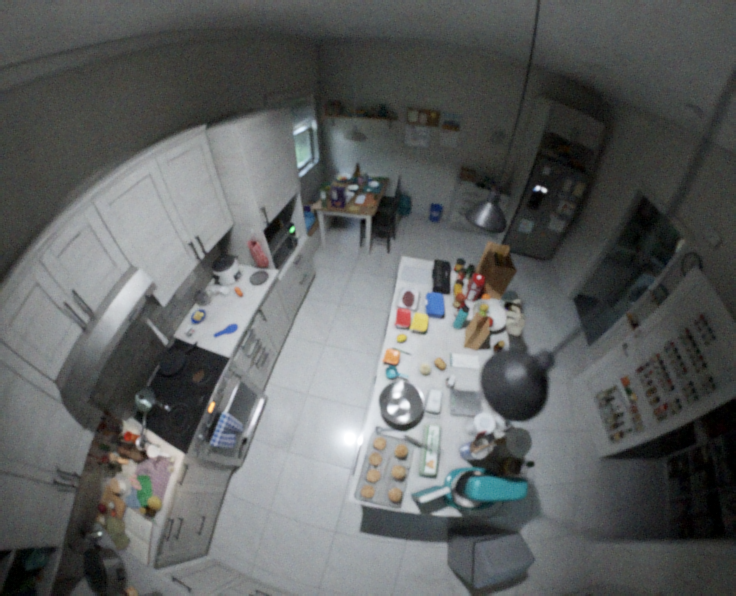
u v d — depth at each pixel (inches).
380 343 108.81
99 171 30.48
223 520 58.49
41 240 16.41
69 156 20.97
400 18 51.24
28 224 16.15
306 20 51.25
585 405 82.53
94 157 27.60
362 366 101.62
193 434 48.55
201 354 63.16
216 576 35.44
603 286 118.59
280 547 55.34
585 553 41.25
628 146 66.05
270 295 85.89
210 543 51.27
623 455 65.60
